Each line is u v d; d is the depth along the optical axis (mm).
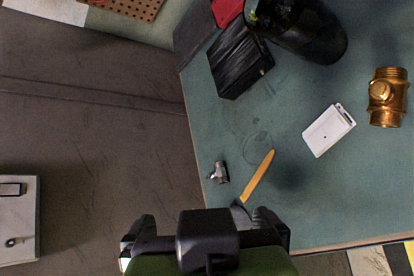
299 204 350
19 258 316
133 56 738
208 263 98
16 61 497
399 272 804
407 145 232
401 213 231
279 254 117
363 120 277
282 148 385
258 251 122
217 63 478
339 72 307
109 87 634
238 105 481
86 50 637
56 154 476
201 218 124
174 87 787
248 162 448
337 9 306
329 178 313
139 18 674
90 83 602
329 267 863
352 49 290
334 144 310
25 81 486
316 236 320
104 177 522
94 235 454
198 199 650
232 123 493
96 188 500
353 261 967
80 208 461
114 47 706
